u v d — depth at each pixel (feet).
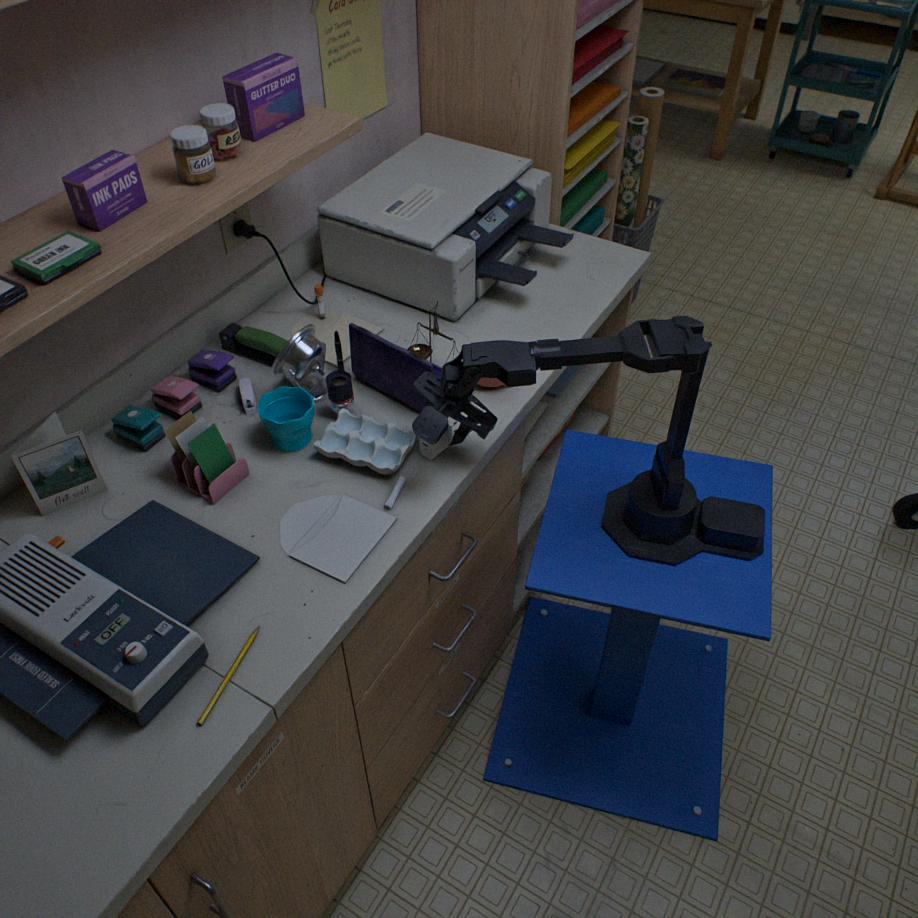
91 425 5.051
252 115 4.649
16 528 4.543
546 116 6.340
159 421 5.142
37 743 3.669
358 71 6.055
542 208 6.374
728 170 13.732
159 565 4.256
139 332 5.180
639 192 9.965
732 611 4.867
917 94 15.836
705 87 14.190
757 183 13.409
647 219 9.920
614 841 6.220
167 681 3.715
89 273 3.799
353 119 4.948
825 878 6.025
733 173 13.657
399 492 4.706
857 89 12.645
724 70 16.756
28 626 3.806
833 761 6.639
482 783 6.539
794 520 8.410
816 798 6.433
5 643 3.893
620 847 6.189
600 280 6.193
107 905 3.204
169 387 5.074
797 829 6.270
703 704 6.952
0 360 4.422
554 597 7.775
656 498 5.124
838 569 7.974
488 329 5.778
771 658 7.300
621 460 5.746
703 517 5.143
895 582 7.861
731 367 10.131
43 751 3.643
